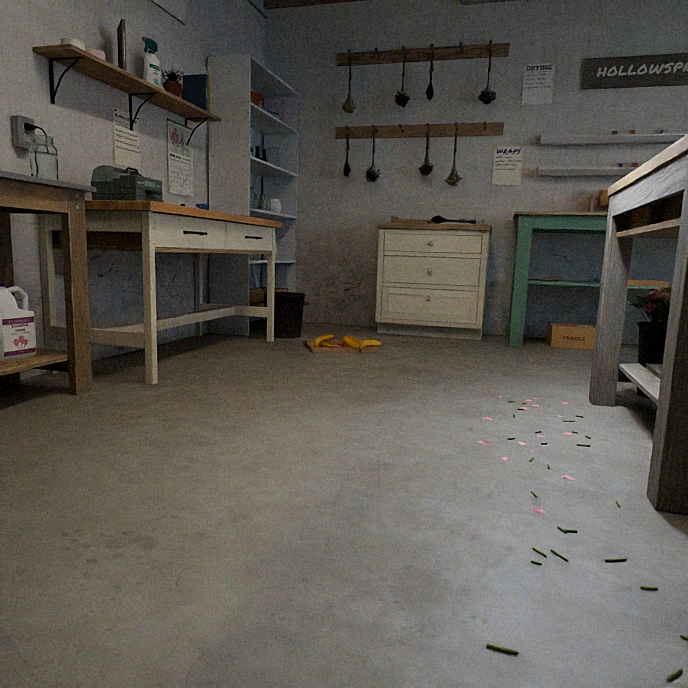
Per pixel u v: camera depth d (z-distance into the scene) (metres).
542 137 3.969
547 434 1.917
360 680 0.785
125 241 2.405
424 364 3.075
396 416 2.071
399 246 4.036
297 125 4.494
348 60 4.349
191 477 1.460
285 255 4.680
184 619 0.902
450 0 4.108
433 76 4.216
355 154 4.459
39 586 0.976
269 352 3.282
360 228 4.534
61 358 2.165
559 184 4.087
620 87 3.882
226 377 2.608
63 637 0.851
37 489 1.359
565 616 0.941
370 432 1.875
